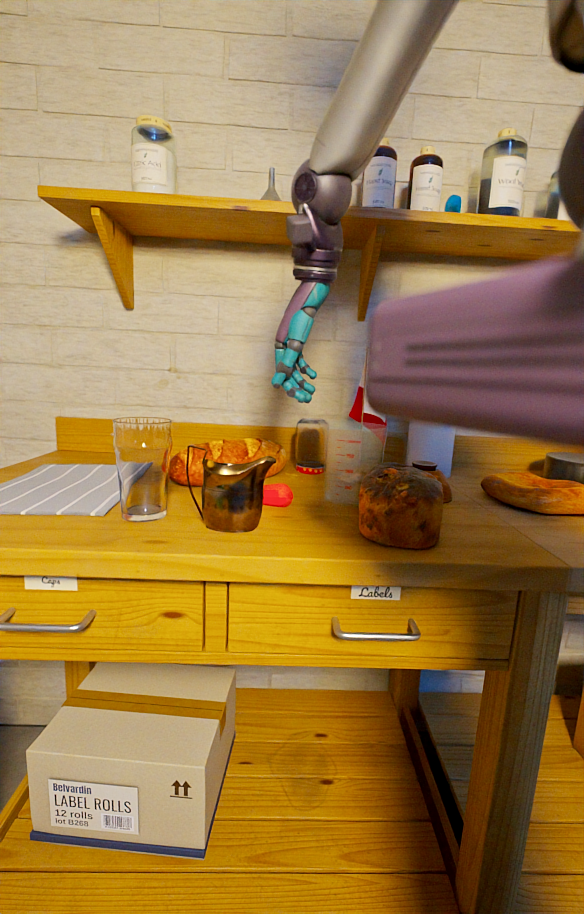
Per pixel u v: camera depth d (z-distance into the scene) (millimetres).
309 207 503
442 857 896
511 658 620
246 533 611
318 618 598
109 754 781
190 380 1130
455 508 785
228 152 1039
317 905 742
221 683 973
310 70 1009
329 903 746
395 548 584
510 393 183
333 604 595
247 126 1028
